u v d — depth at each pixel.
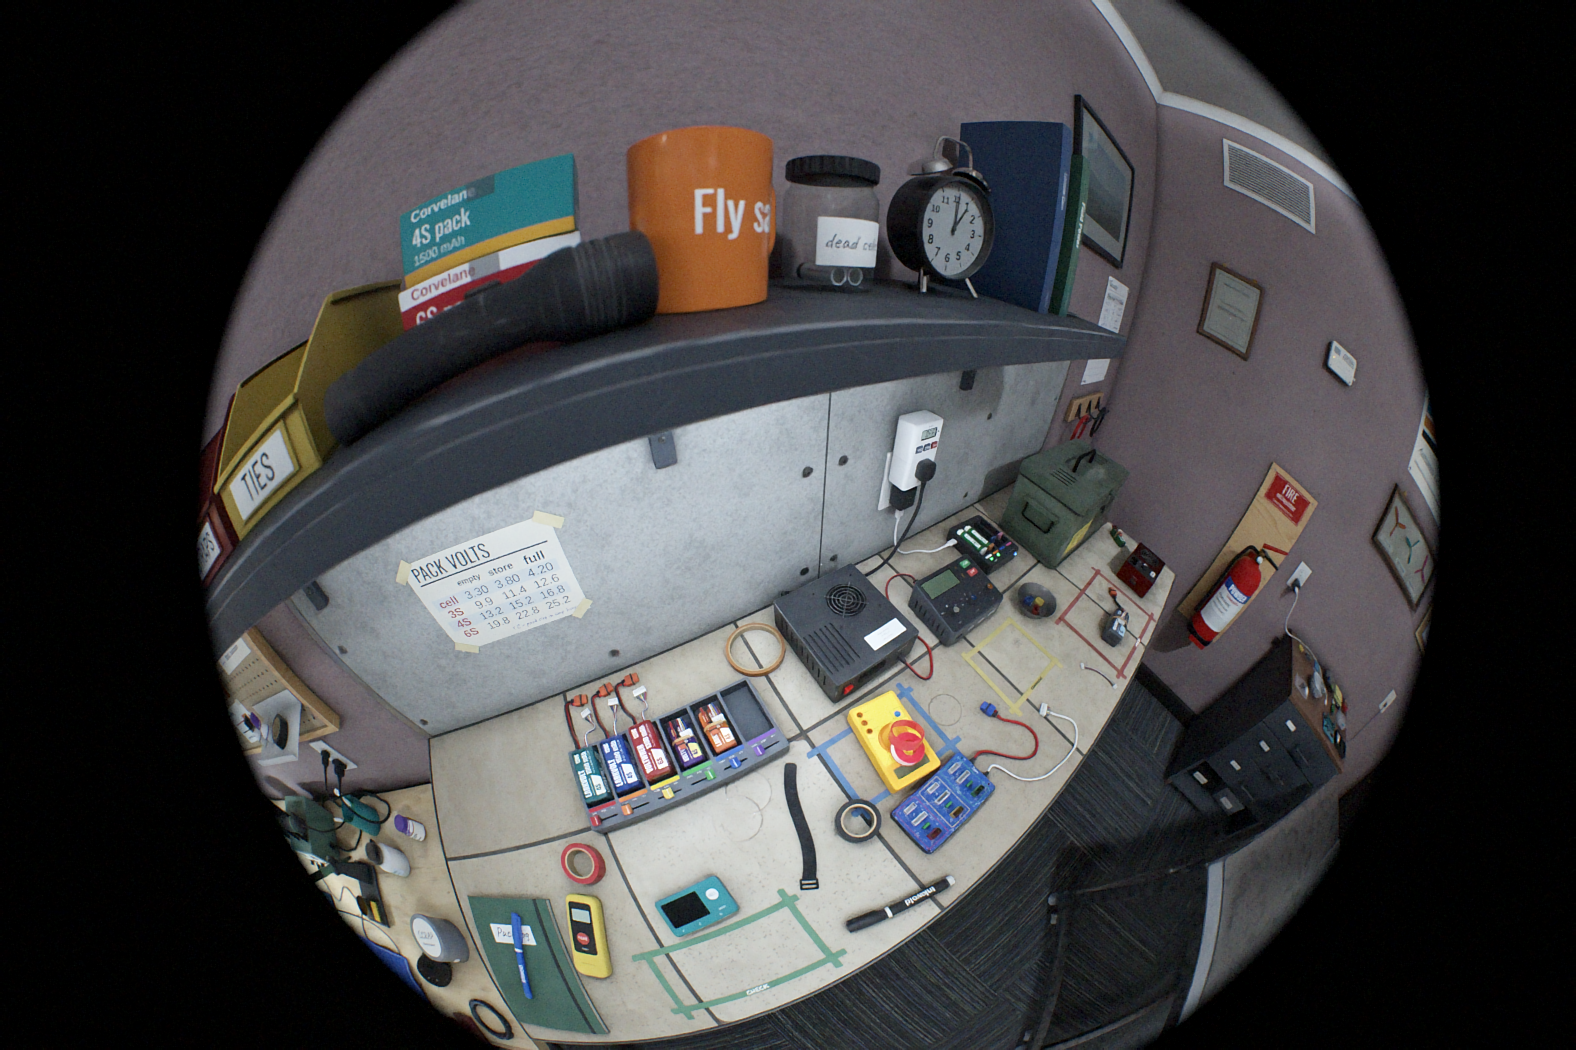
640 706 0.462
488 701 0.375
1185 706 1.077
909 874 0.306
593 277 0.112
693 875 0.293
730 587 0.544
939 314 0.195
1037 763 0.405
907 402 0.537
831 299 0.208
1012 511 0.756
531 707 0.423
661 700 0.474
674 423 0.135
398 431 0.074
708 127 0.107
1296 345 0.421
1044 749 0.420
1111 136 0.392
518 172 0.099
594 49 0.100
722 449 0.409
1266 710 0.510
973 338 0.204
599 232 0.222
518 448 0.103
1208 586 0.966
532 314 0.107
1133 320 0.987
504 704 0.396
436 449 0.083
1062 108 0.324
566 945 0.167
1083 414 1.035
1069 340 0.279
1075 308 0.695
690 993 0.161
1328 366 0.307
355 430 0.069
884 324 0.164
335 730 0.157
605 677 0.488
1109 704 0.459
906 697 0.500
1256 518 0.738
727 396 0.142
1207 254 0.603
